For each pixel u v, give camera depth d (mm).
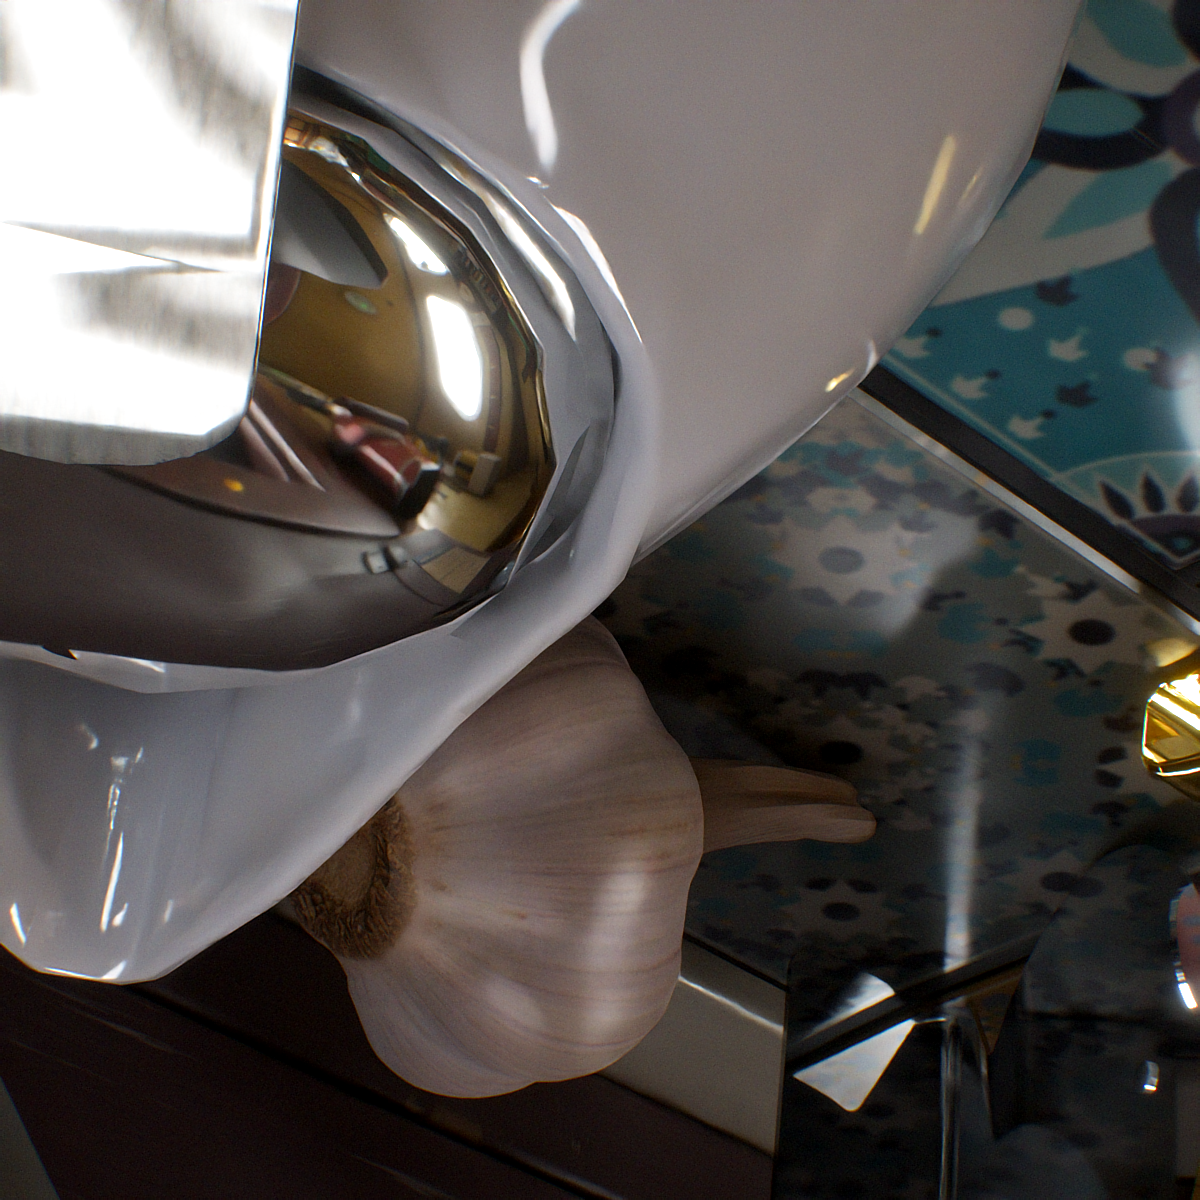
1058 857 353
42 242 133
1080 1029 343
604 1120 410
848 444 292
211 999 372
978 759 337
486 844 291
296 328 138
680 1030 402
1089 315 272
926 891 364
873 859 359
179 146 129
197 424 140
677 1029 402
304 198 135
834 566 309
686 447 157
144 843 206
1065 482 293
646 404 152
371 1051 387
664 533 170
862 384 286
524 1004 294
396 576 154
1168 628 311
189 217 131
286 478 146
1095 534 301
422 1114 389
